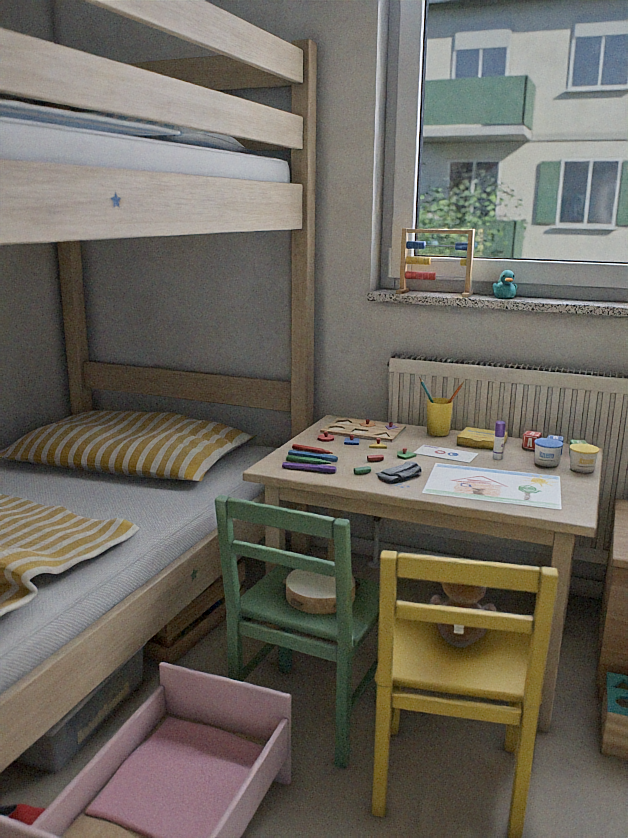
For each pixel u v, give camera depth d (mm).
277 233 2328
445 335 2203
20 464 2212
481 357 2178
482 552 2339
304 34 2131
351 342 2327
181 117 1535
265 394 2411
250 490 2125
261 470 1743
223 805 1299
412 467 1725
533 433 1916
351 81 2114
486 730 1651
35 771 1514
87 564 1591
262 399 2421
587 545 2100
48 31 2431
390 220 2277
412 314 2226
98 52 2407
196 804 1302
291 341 2305
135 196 1423
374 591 1655
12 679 1294
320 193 2239
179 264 2497
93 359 2748
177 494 1990
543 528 1480
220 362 2535
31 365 2551
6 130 1141
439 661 1397
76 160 1293
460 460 1819
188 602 1808
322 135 2189
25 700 1295
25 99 2377
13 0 2278
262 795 1344
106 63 1297
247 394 2438
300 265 2226
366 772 1524
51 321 2617
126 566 1599
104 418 2374
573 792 1470
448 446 1933
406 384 2187
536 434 1908
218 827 1176
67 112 1291
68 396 2749
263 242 2355
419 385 2172
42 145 1213
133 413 2395
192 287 2501
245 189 1832
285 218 2070
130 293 2606
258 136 1863
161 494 1990
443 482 1672
